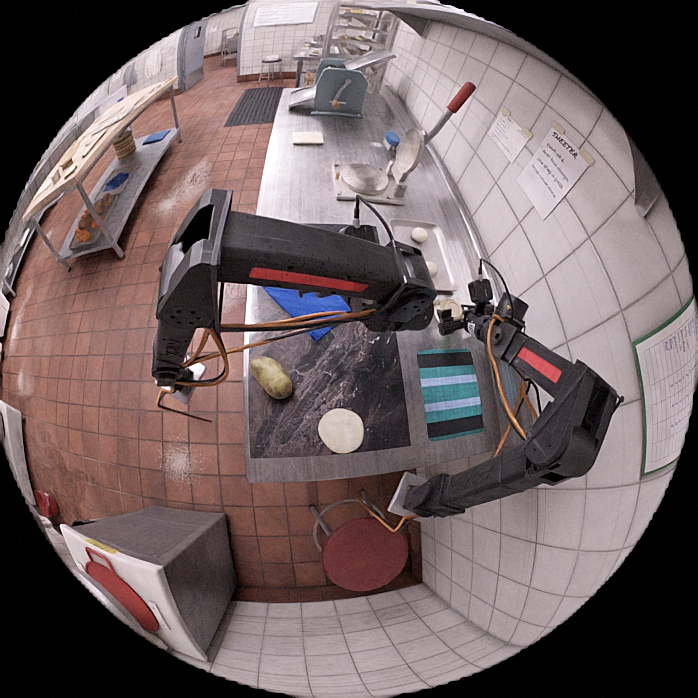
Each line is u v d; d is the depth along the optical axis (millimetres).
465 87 451
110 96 1411
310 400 571
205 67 3374
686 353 120
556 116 298
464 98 484
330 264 245
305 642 551
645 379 229
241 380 1360
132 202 1431
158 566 411
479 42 352
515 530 513
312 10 1471
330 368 601
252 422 537
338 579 709
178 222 1641
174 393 518
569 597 209
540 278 498
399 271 293
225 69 3179
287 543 1111
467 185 715
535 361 324
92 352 1244
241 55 2236
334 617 749
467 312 574
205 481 1155
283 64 2608
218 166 1895
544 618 232
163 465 1138
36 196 605
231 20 2511
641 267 231
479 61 425
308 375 589
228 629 562
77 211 1575
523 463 258
